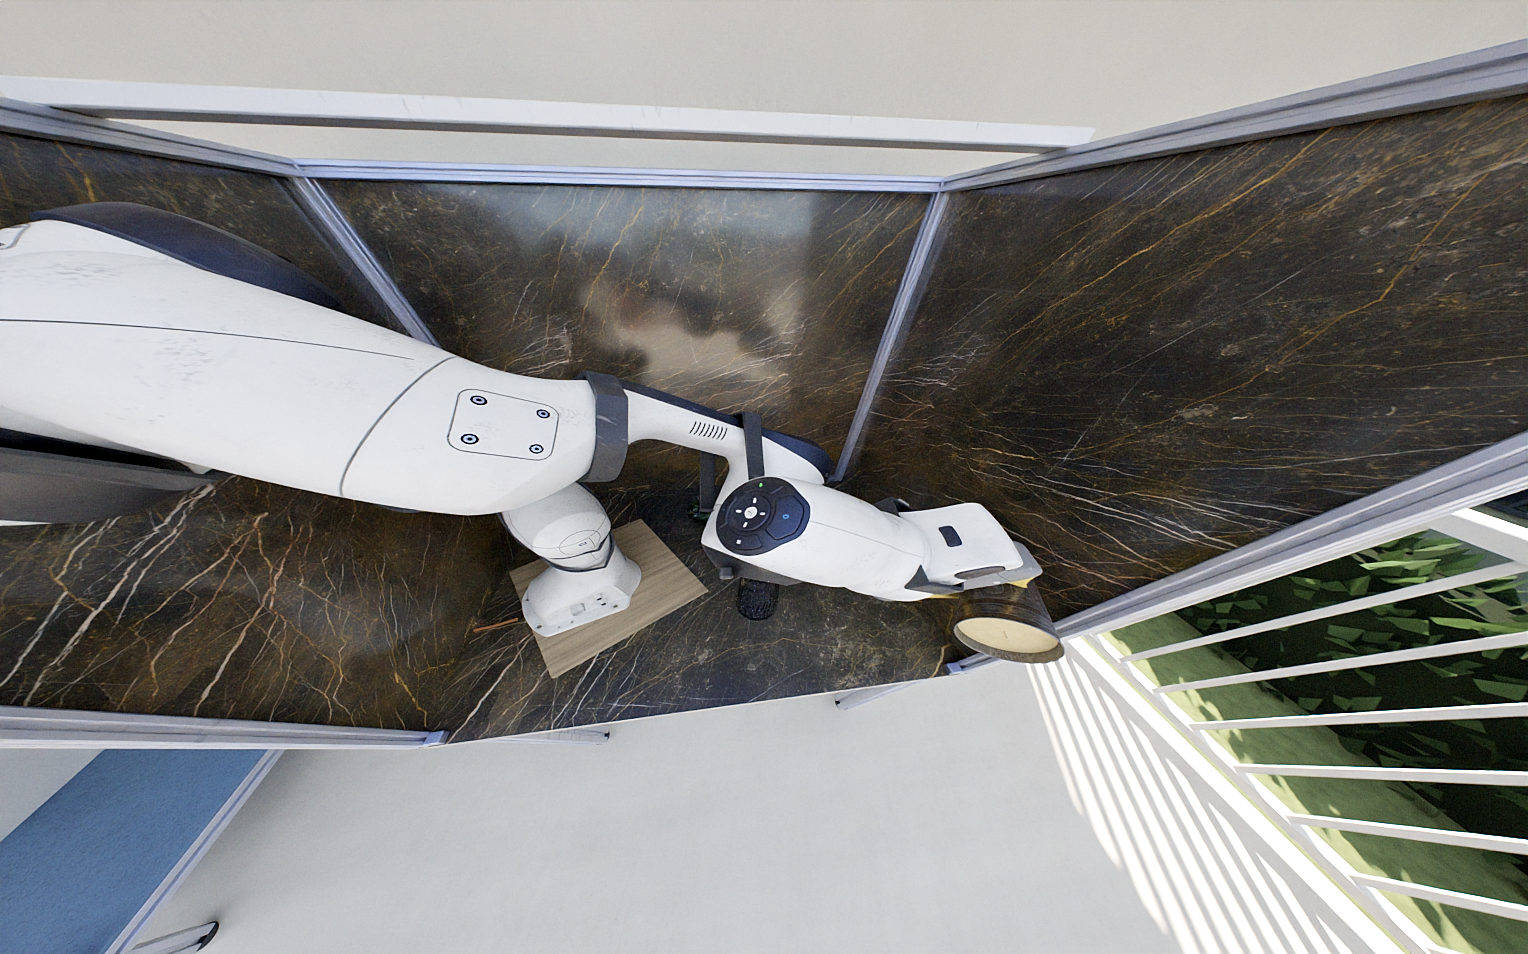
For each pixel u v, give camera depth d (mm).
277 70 401
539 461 174
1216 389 262
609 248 507
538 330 588
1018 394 424
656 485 954
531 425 171
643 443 823
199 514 301
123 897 672
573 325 588
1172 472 292
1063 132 315
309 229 419
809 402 784
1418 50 517
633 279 543
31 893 675
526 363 631
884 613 653
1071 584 387
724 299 584
